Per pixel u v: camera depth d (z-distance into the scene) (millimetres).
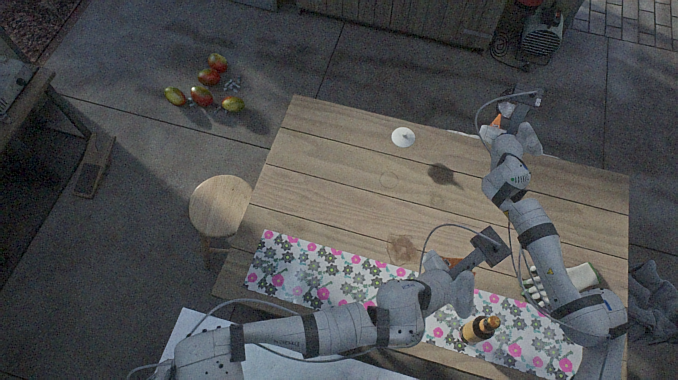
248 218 1481
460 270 914
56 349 1991
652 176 2410
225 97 2596
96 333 2023
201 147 2449
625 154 2467
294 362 1318
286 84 2643
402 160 1584
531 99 1093
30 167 2157
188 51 2741
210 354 652
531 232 929
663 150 2482
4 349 1988
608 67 2732
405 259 1427
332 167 1568
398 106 2585
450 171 1568
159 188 2339
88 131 2441
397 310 750
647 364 1998
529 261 1430
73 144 2439
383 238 1457
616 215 1504
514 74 2698
